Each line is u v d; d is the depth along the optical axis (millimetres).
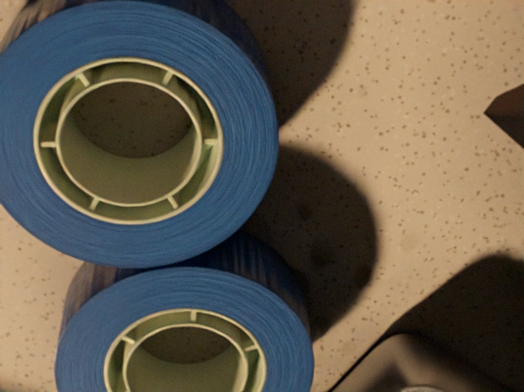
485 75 210
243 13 198
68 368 217
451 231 230
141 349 239
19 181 193
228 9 195
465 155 219
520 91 66
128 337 215
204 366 242
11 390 244
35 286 229
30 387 244
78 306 211
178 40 180
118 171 207
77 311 210
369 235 228
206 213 200
